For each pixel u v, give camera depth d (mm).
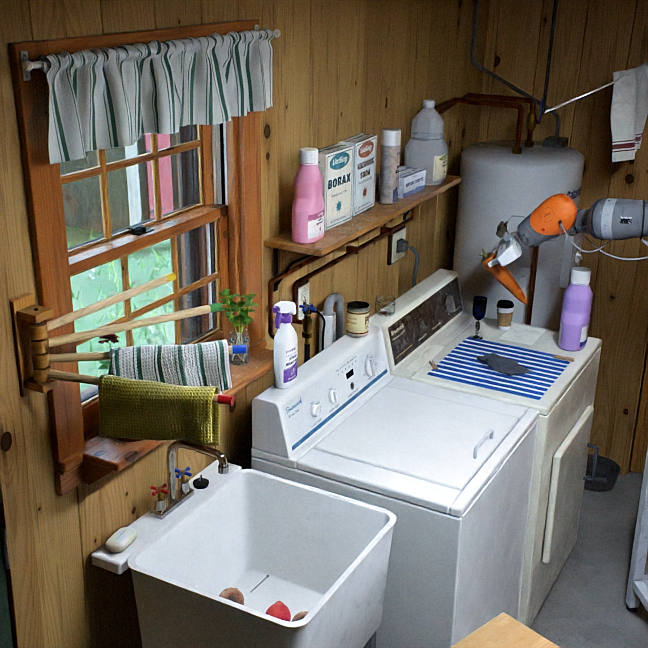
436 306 3707
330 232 3036
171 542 2576
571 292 3550
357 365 3167
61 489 2327
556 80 4181
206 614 2346
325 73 3087
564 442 3404
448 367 3428
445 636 2742
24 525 2242
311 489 2761
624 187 4187
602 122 4146
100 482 2479
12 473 2173
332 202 3051
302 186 2874
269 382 3154
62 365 2239
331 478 2758
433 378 3342
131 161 2474
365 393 3208
